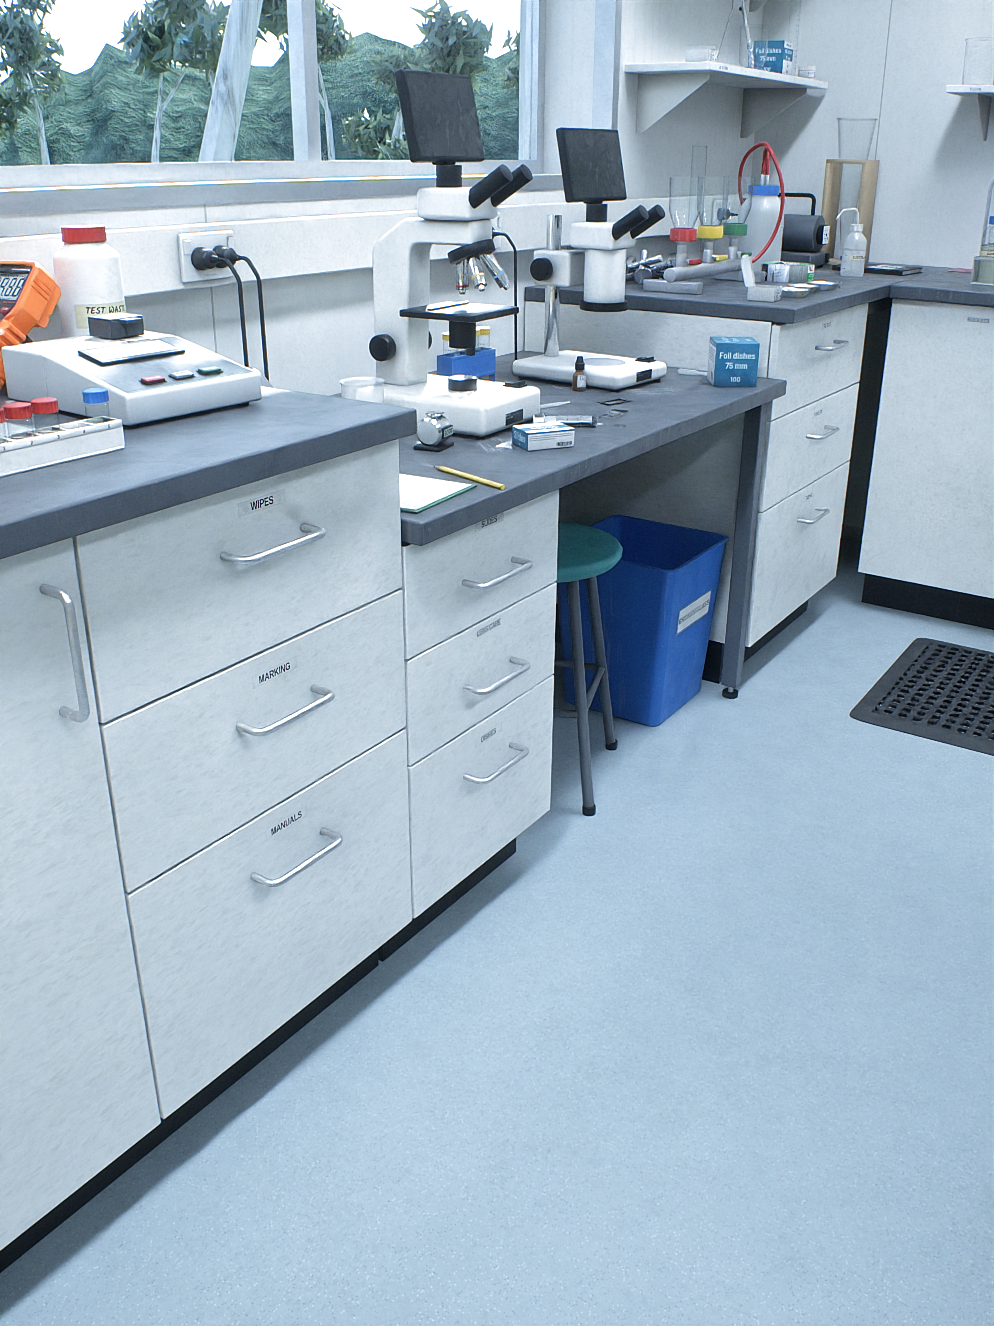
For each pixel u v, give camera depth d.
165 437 1.302
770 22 3.523
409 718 1.649
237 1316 1.283
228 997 1.454
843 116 3.498
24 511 1.034
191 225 1.872
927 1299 1.302
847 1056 1.670
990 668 2.947
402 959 1.875
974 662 2.964
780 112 3.493
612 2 2.832
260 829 1.433
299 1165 1.485
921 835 2.220
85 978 1.245
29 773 1.124
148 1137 1.492
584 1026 1.731
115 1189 1.444
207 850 1.362
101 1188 1.439
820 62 3.482
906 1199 1.434
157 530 1.189
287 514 1.345
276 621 1.371
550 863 2.132
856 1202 1.431
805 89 3.430
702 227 2.769
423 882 1.781
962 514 3.065
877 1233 1.387
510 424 2.003
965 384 2.952
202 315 1.996
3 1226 1.222
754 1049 1.685
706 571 2.607
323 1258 1.356
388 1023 1.735
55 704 1.132
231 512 1.270
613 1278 1.333
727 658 2.742
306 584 1.401
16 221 1.665
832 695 2.796
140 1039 1.338
